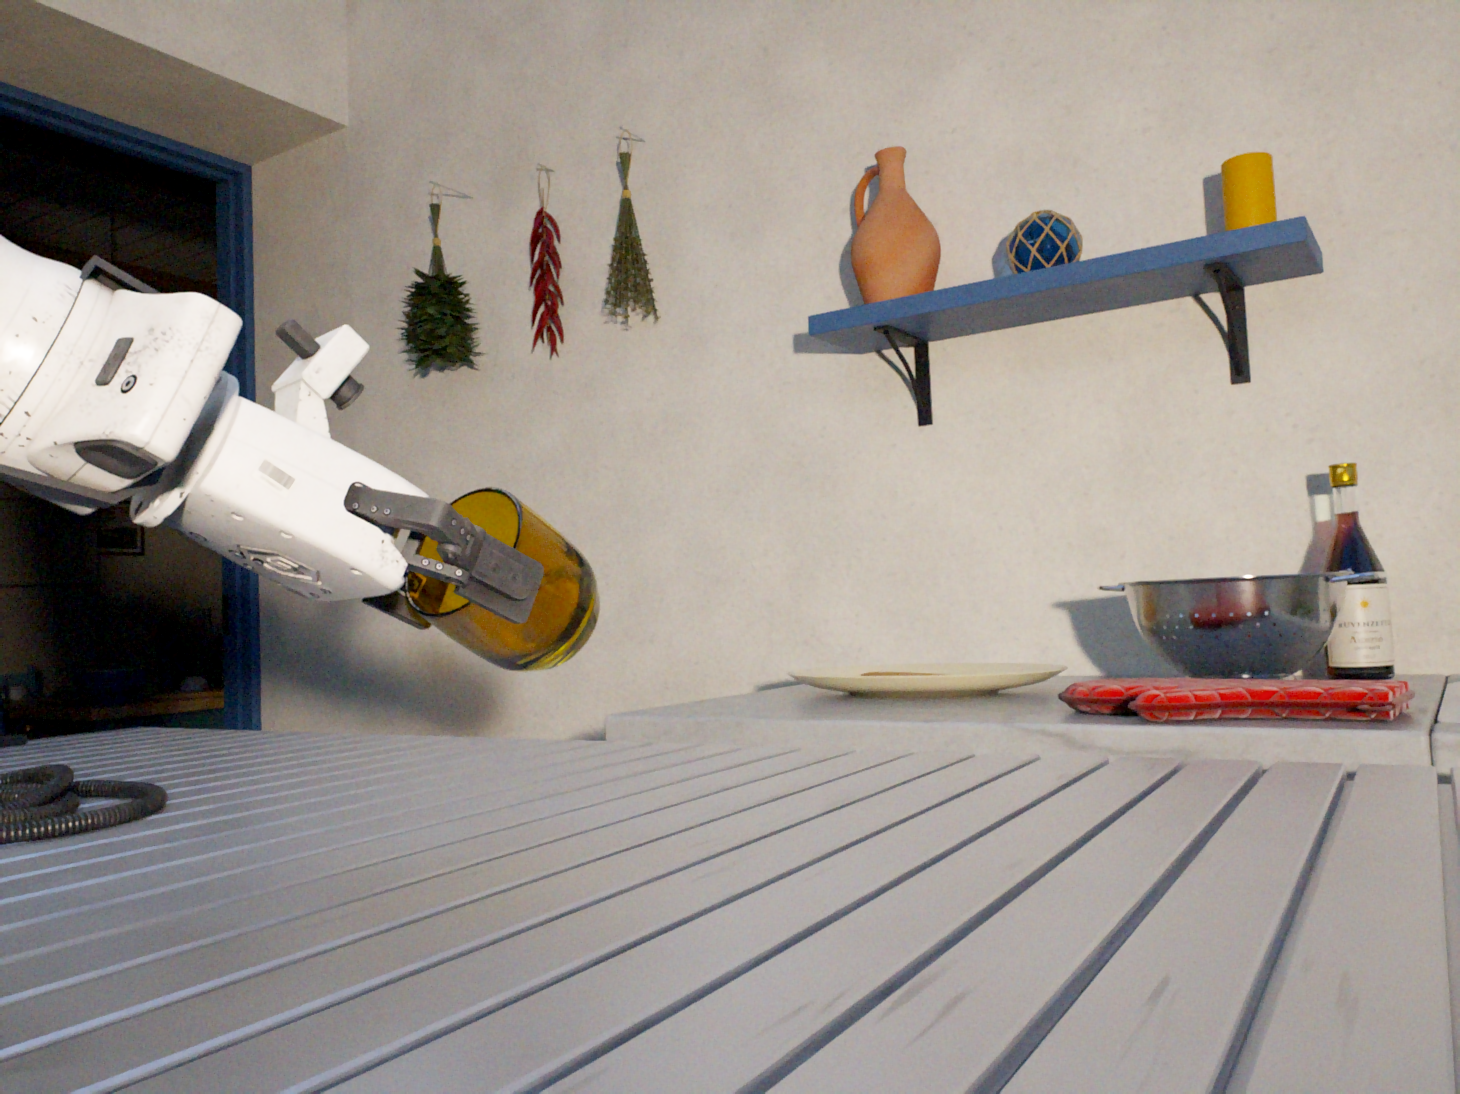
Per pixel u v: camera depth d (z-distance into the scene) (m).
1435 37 1.393
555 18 2.193
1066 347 1.632
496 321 2.258
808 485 1.859
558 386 2.163
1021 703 1.214
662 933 0.457
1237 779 0.746
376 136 2.472
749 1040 0.329
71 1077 0.323
